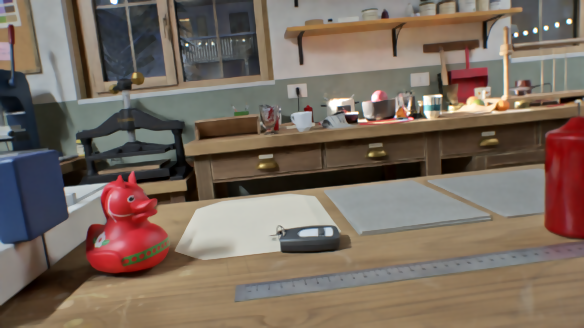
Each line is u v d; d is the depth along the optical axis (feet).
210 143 5.526
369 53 7.882
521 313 0.825
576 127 1.152
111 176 6.191
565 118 5.877
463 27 7.899
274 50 7.780
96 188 1.961
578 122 1.157
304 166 5.782
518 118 5.699
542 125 5.875
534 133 5.887
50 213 1.245
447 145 5.845
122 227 1.221
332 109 7.248
